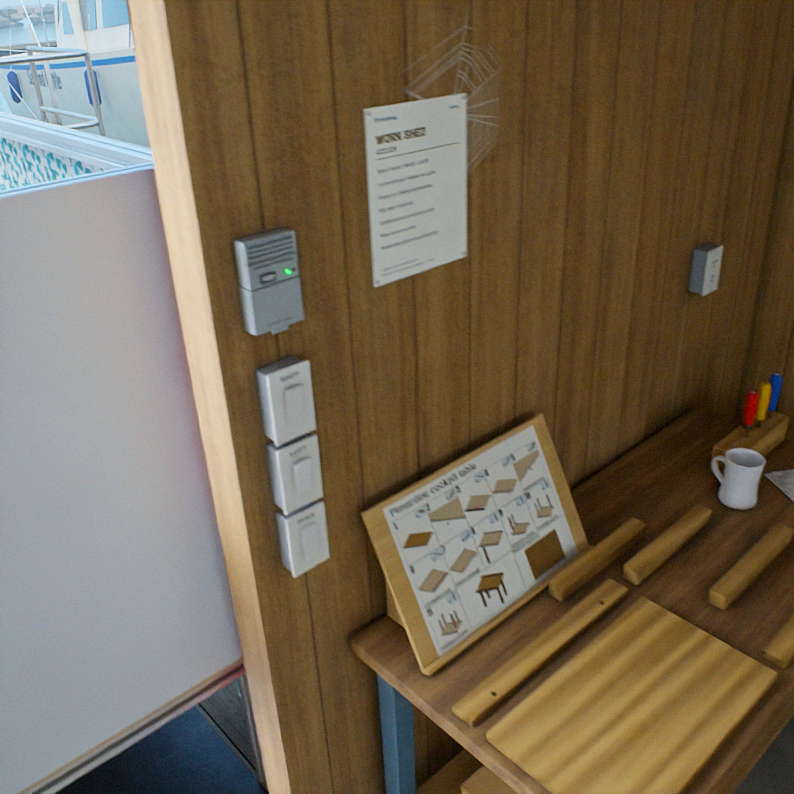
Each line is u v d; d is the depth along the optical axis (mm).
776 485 1893
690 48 1673
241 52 986
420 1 1148
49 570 1233
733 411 2518
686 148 1794
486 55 1274
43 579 1231
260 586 1320
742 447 1927
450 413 1516
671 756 1229
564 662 1434
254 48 996
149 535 1342
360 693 1619
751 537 1727
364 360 1313
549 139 1451
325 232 1171
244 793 1832
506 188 1414
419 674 1423
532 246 1521
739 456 1837
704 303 2117
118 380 1209
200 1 929
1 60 2841
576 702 1331
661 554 1641
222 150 1014
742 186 2049
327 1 1045
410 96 1195
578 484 1961
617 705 1322
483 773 1755
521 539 1592
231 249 1071
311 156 1109
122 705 1423
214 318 1089
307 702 1509
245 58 993
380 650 1478
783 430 2055
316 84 1076
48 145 1512
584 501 1872
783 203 2206
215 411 1187
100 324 1160
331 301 1222
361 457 1386
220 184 1028
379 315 1302
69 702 1341
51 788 1393
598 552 1650
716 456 1863
